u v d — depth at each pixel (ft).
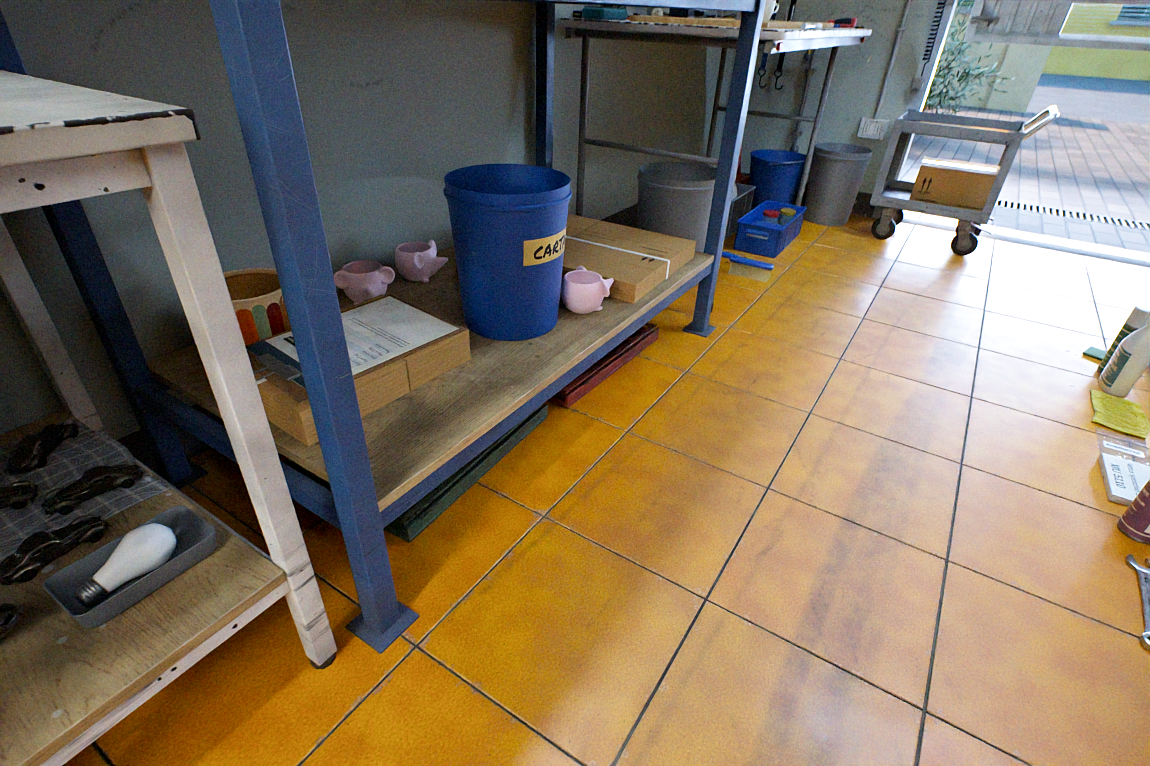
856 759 2.596
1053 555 3.642
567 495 3.929
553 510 3.808
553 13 5.468
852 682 2.897
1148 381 5.497
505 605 3.194
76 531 2.486
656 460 4.268
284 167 1.785
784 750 2.617
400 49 4.468
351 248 4.678
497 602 3.208
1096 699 2.870
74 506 2.703
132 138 1.470
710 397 4.993
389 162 4.717
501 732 2.637
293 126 1.767
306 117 4.026
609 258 4.923
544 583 3.325
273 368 3.124
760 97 9.828
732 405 4.904
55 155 1.357
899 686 2.888
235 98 1.712
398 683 2.808
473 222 3.530
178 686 2.757
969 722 2.752
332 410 2.248
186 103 3.403
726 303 6.621
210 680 2.786
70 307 3.253
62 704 1.961
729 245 8.277
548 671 2.886
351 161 4.426
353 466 2.438
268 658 2.889
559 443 4.392
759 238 7.869
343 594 3.226
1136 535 3.757
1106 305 6.989
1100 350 5.926
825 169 8.838
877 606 3.277
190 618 2.247
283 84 1.703
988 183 7.867
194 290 1.773
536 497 3.902
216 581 2.392
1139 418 4.938
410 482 2.814
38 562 2.377
